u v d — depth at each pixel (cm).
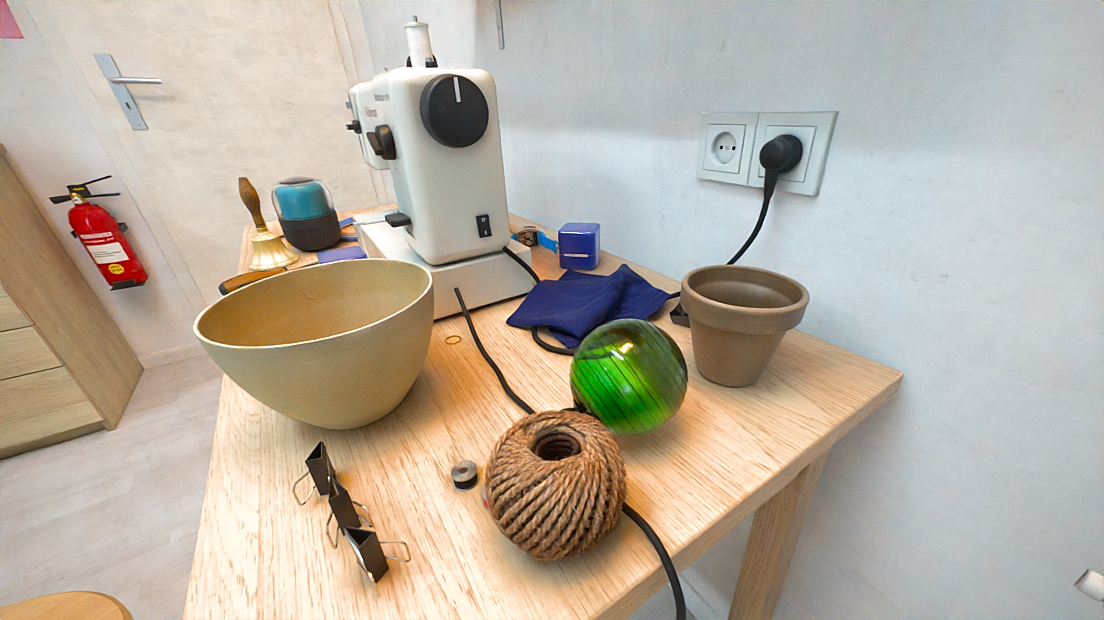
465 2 102.0
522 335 52.5
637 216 72.2
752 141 50.0
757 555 57.9
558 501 23.6
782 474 33.0
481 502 30.8
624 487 26.2
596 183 79.1
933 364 41.9
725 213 57.2
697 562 86.2
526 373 45.2
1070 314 33.8
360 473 33.6
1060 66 30.9
